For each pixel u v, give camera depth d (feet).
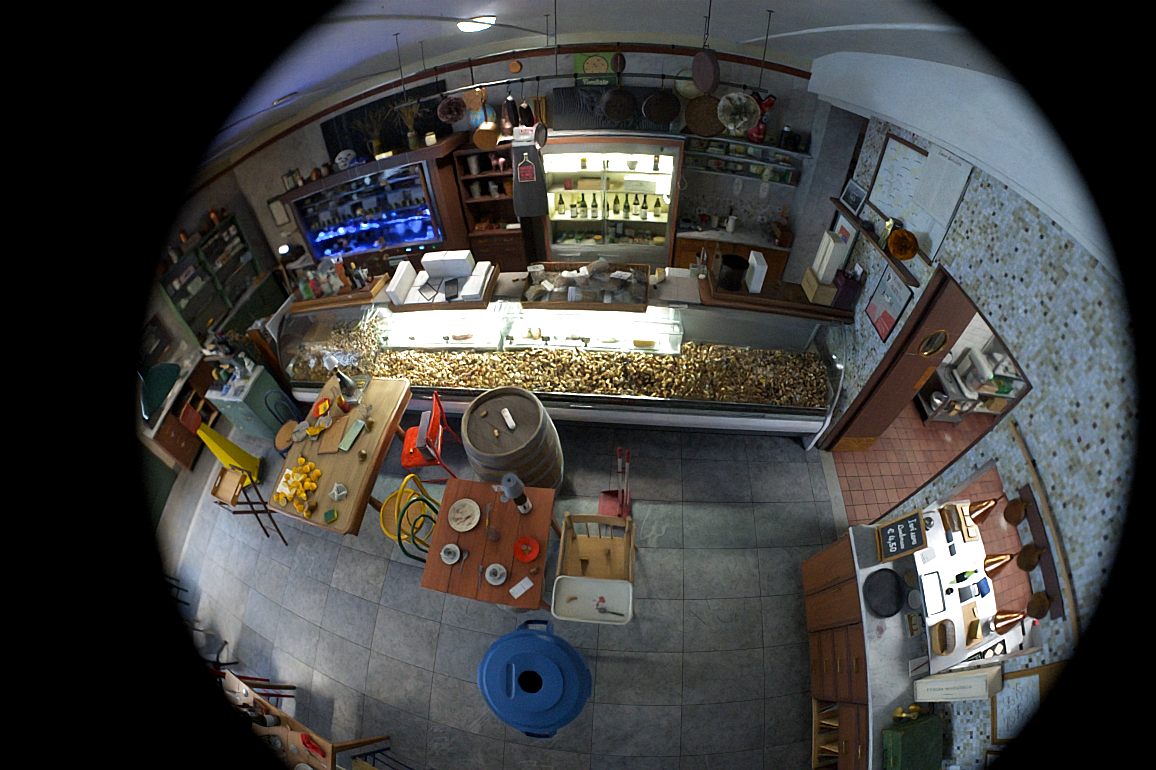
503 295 8.527
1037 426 3.097
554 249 13.415
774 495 9.650
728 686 6.570
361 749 4.451
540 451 7.366
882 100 5.162
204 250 7.787
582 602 5.602
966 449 4.641
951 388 10.155
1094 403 2.054
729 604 7.823
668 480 9.870
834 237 7.549
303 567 7.143
